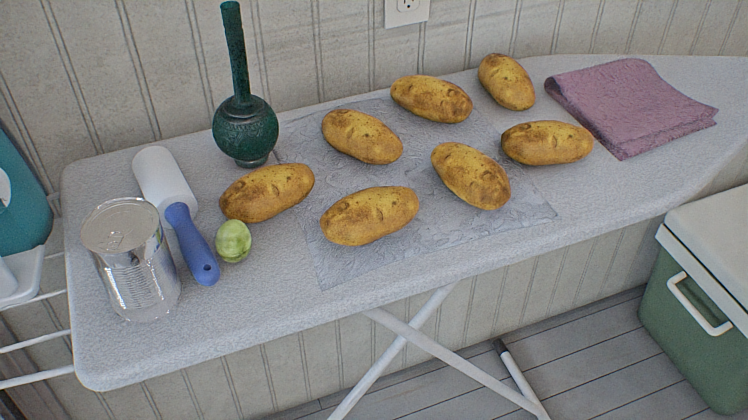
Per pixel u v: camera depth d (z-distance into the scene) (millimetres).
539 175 850
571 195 824
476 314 1587
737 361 1409
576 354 1659
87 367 651
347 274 734
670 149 888
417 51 1001
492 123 927
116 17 796
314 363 1467
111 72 841
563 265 1587
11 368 1105
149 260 639
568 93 949
